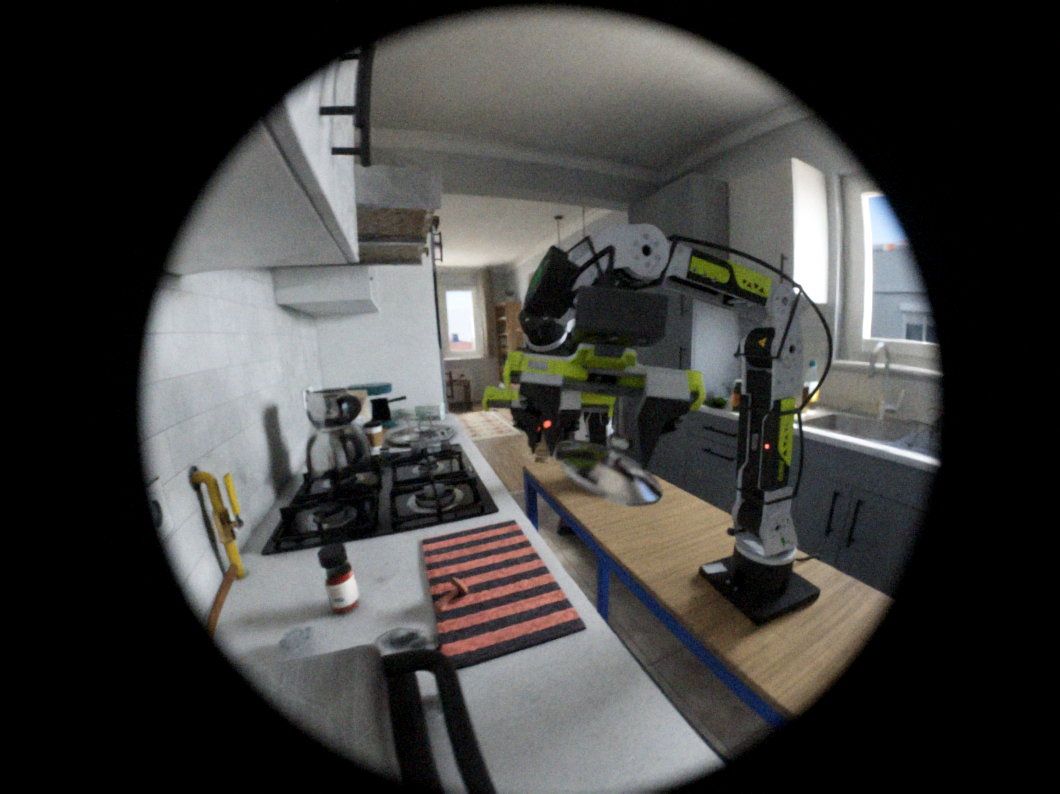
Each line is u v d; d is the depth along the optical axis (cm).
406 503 86.2
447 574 59.5
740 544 53.8
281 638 44.0
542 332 48.8
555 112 186.2
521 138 214.5
